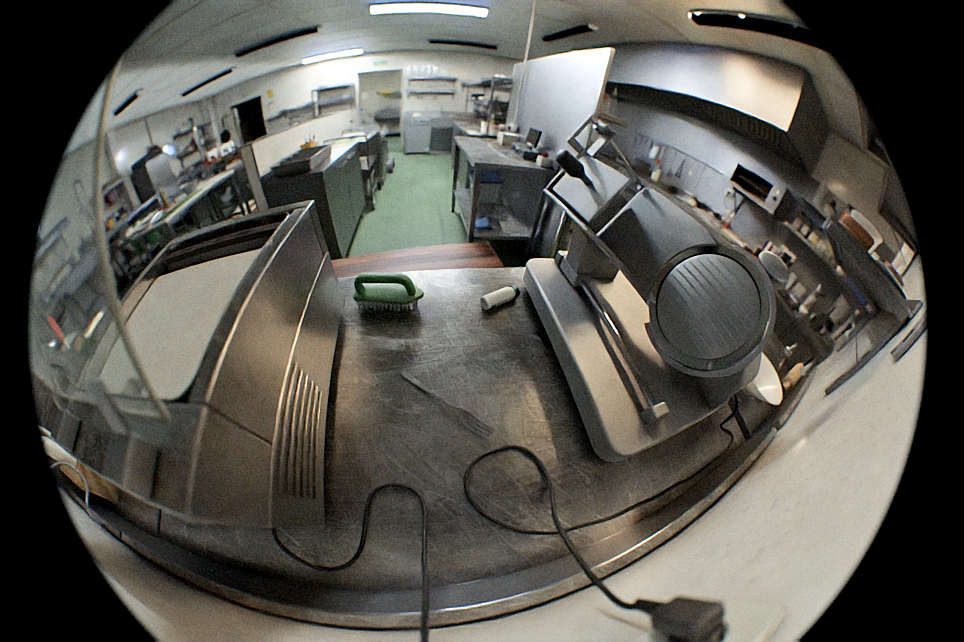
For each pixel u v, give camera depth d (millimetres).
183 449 92
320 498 269
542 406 445
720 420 436
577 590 185
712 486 266
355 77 3405
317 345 366
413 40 2553
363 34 1926
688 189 2216
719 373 310
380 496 316
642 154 2705
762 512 121
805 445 158
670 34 810
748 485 210
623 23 985
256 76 2387
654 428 349
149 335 159
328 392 389
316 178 1247
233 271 249
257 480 158
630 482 354
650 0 497
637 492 341
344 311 541
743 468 265
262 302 217
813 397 285
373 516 294
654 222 467
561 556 275
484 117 4779
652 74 1335
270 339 231
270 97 3007
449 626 152
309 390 317
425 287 617
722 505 213
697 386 411
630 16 820
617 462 379
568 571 212
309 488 245
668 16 579
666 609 64
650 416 341
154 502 57
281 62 2162
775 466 191
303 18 943
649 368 431
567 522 312
